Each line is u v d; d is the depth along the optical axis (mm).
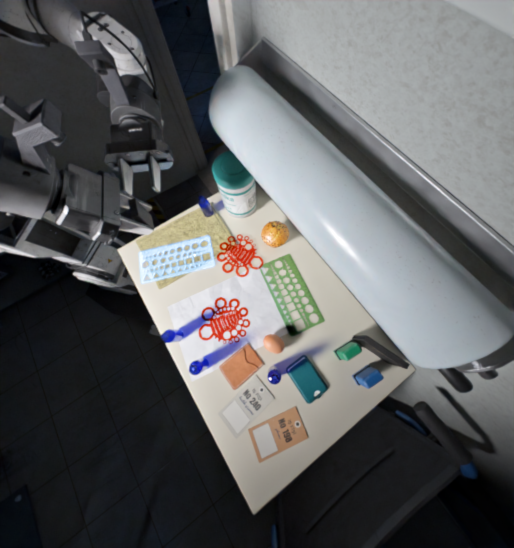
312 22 253
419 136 225
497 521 492
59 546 1027
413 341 221
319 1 233
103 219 297
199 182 1699
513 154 175
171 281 584
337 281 580
